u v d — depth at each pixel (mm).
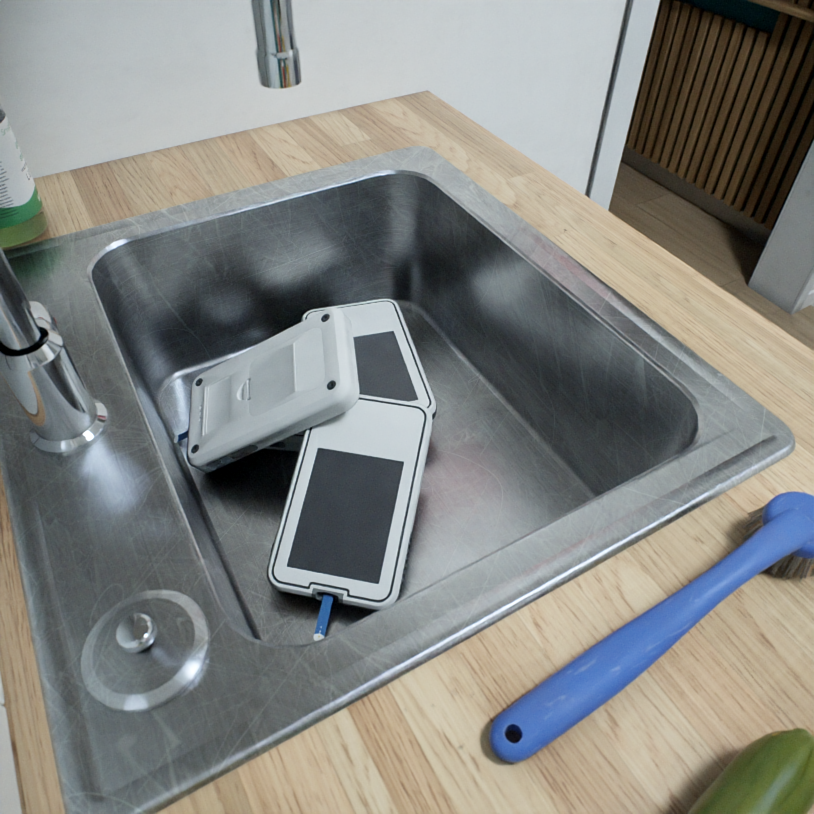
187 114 768
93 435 457
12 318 386
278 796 312
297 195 703
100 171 739
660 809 309
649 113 2429
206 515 623
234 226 687
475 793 314
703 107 2224
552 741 325
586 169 1163
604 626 372
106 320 557
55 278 594
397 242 796
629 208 2435
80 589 383
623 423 574
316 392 587
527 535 412
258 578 579
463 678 352
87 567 393
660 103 2370
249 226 696
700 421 480
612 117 1099
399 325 737
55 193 704
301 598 566
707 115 2221
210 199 688
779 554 362
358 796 312
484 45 904
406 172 738
